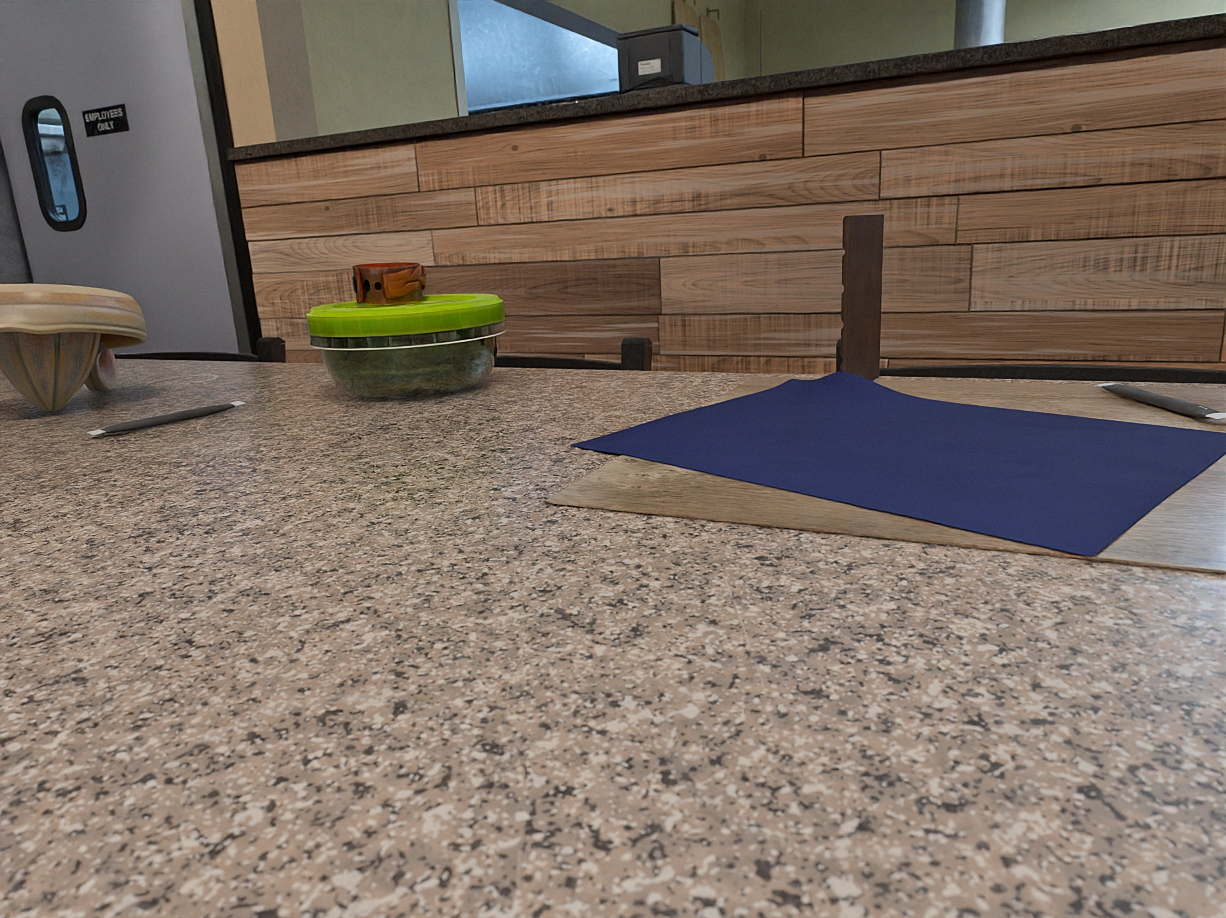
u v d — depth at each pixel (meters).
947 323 1.522
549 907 0.151
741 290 1.673
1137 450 0.406
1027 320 1.464
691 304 1.727
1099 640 0.234
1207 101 1.284
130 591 0.306
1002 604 0.258
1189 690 0.207
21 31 2.557
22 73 2.603
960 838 0.162
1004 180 1.425
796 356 1.660
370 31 2.383
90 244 2.669
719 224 1.662
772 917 0.146
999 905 0.146
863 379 0.570
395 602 0.284
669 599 0.275
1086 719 0.198
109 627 0.277
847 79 1.476
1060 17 4.669
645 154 1.689
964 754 0.187
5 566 0.339
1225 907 0.143
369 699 0.224
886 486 0.372
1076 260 1.412
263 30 2.055
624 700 0.216
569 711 0.213
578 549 0.323
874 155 1.506
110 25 2.388
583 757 0.194
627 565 0.305
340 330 0.628
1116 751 0.185
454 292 1.979
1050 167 1.391
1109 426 0.454
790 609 0.263
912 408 0.523
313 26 2.195
